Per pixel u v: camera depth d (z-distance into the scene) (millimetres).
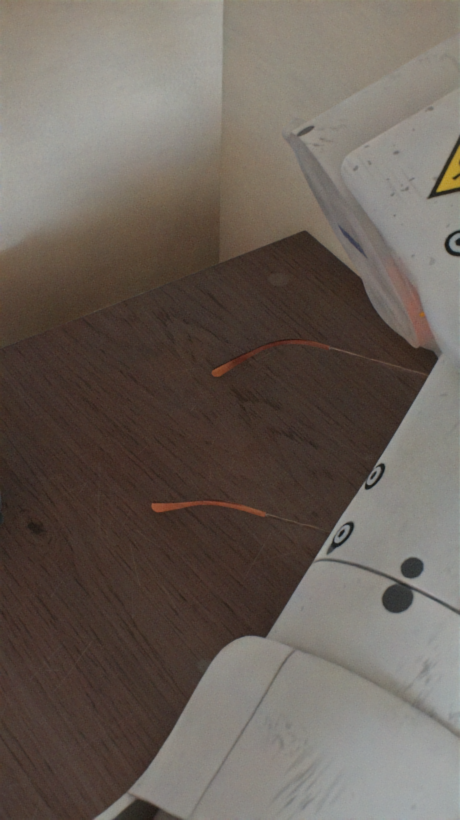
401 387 952
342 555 427
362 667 403
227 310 1000
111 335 981
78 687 788
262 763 393
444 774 389
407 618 406
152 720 775
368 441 918
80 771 752
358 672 403
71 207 1077
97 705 780
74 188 1069
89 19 999
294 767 388
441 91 486
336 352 973
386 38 916
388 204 448
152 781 412
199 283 1019
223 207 1149
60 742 764
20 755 758
